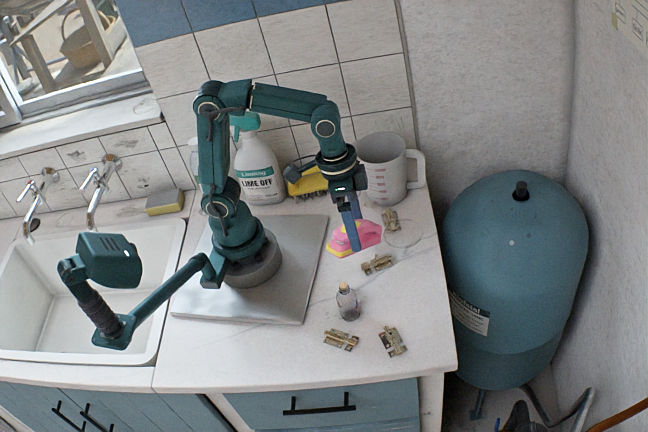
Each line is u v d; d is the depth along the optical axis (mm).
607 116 973
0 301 1375
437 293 1020
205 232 1316
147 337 1434
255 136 1240
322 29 1143
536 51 1124
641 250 848
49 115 1495
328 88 1243
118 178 1474
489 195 1154
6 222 1619
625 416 597
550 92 1192
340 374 943
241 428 1236
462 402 1638
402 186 1212
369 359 951
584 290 1248
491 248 1088
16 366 1131
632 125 841
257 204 1357
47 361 1121
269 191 1318
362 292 1076
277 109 891
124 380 1044
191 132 1354
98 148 1407
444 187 1424
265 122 1319
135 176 1465
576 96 1160
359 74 1211
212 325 1109
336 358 972
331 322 1040
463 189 1423
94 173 1320
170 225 1387
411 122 1286
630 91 822
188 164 1423
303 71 1218
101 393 1130
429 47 1155
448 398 1669
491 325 1158
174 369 1041
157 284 1554
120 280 636
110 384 1043
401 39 1145
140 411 1177
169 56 1212
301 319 1049
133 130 1360
